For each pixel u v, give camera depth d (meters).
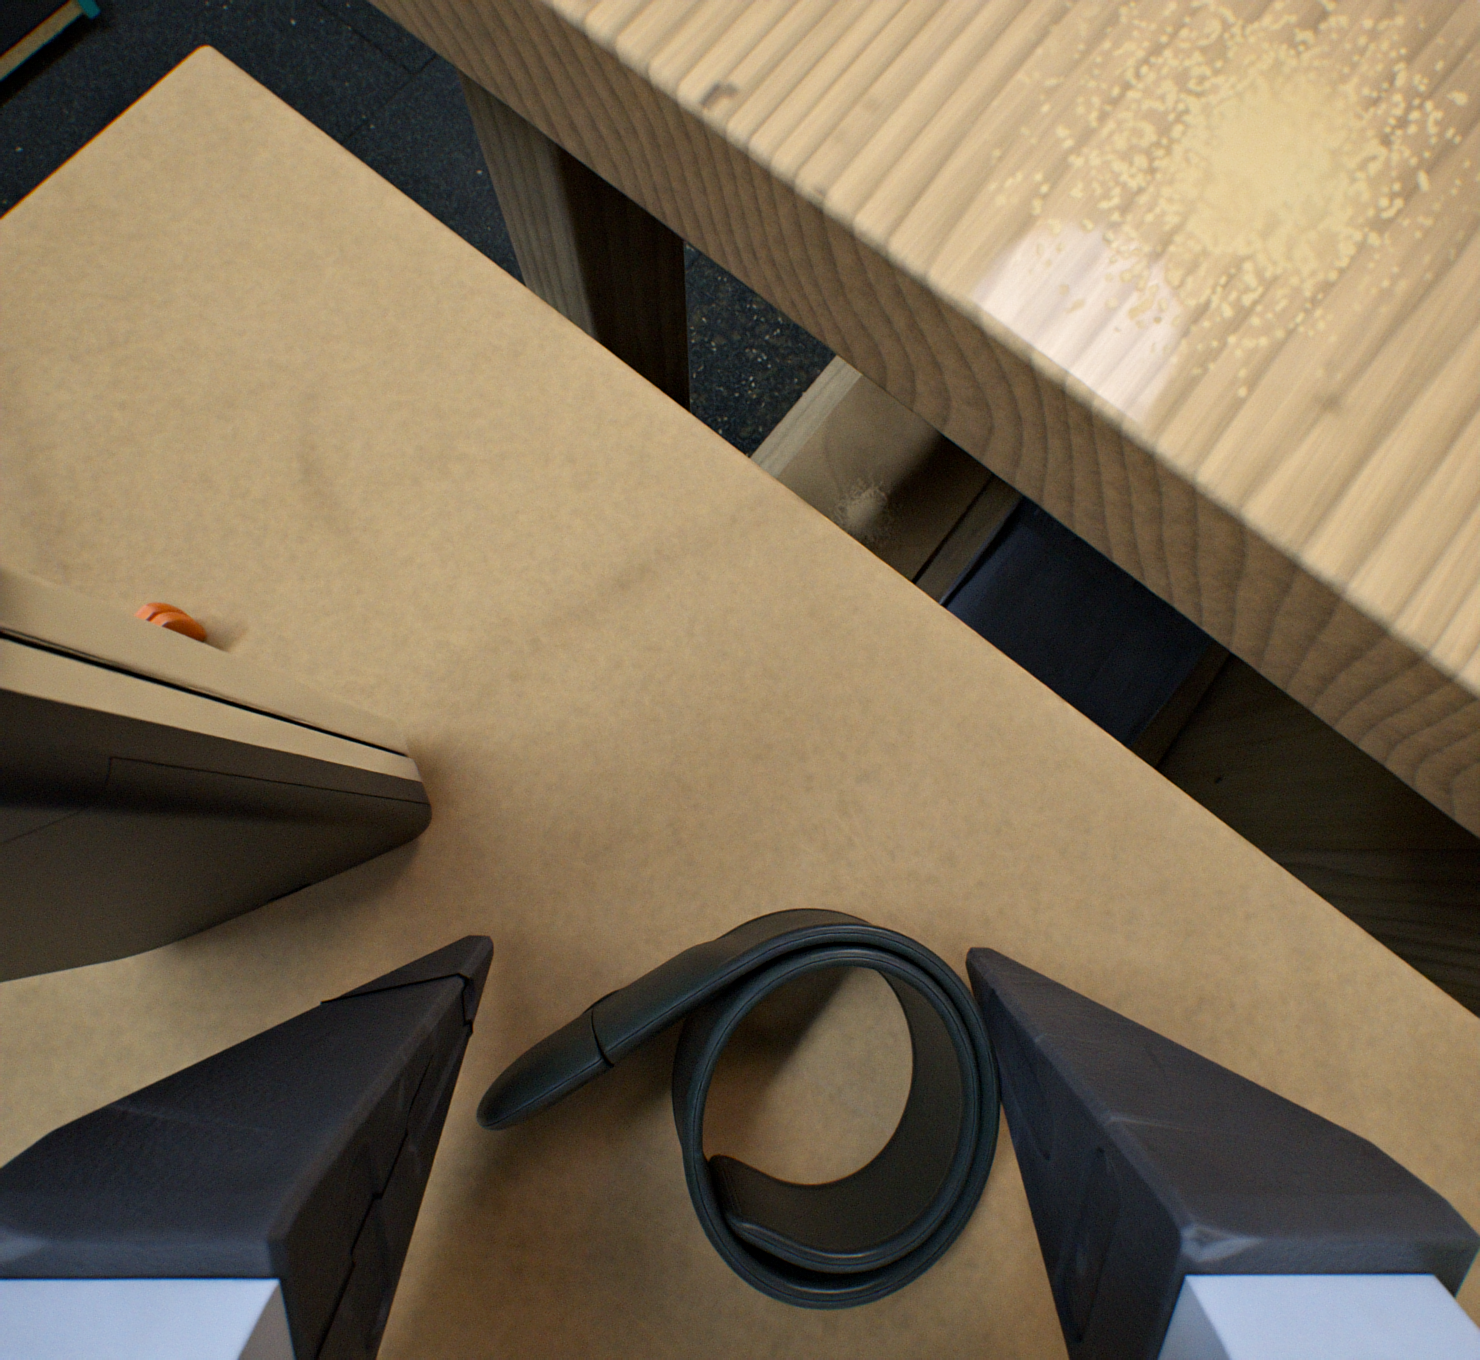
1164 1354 0.070
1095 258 0.157
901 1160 0.119
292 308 0.144
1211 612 0.179
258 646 0.133
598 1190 0.123
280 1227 0.063
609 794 0.133
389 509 0.139
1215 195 0.162
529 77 0.182
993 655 0.142
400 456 0.141
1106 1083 0.088
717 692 0.137
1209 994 0.135
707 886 0.132
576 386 0.145
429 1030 0.095
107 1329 0.059
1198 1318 0.066
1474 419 0.157
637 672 0.137
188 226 0.145
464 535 0.139
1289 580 0.156
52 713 0.053
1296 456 0.153
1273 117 0.165
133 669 0.063
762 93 0.158
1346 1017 0.136
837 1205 0.116
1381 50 0.171
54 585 0.058
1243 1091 0.088
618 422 0.145
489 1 0.170
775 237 0.172
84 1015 0.122
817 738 0.137
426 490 0.140
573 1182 0.123
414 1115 0.093
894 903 0.134
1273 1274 0.068
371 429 0.141
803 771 0.136
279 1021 0.124
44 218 0.143
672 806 0.134
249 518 0.137
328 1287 0.071
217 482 0.138
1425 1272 0.069
